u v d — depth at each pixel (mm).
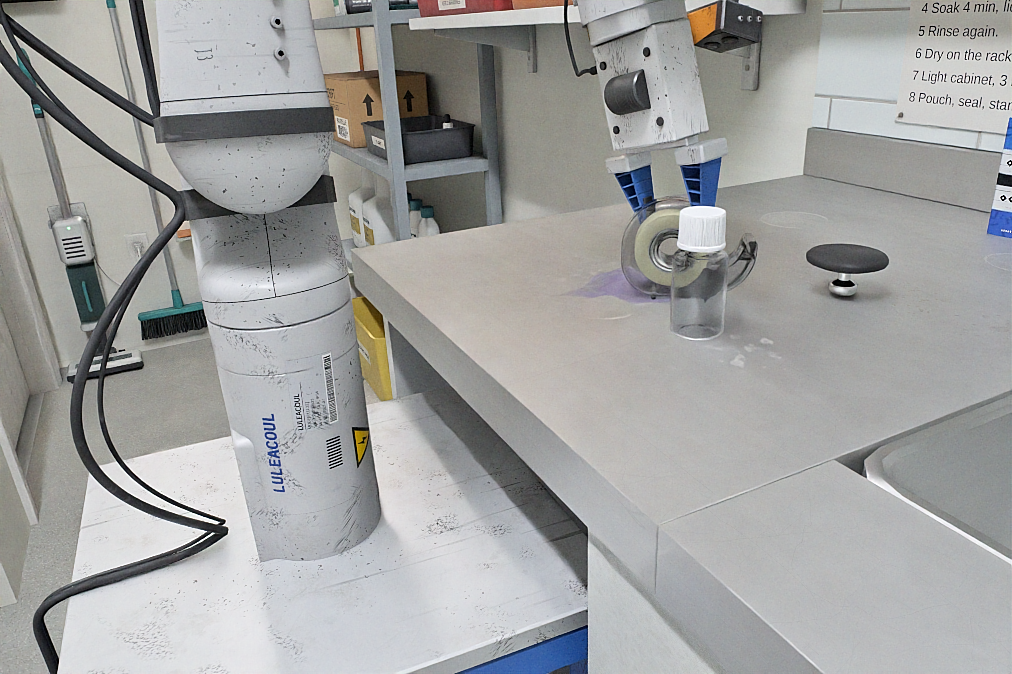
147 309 2828
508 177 1824
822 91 928
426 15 1481
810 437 378
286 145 392
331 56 2807
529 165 1710
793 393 423
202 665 425
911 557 292
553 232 766
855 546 300
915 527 309
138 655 433
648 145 529
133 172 399
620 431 393
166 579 495
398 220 1743
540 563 494
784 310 539
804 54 950
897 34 819
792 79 976
